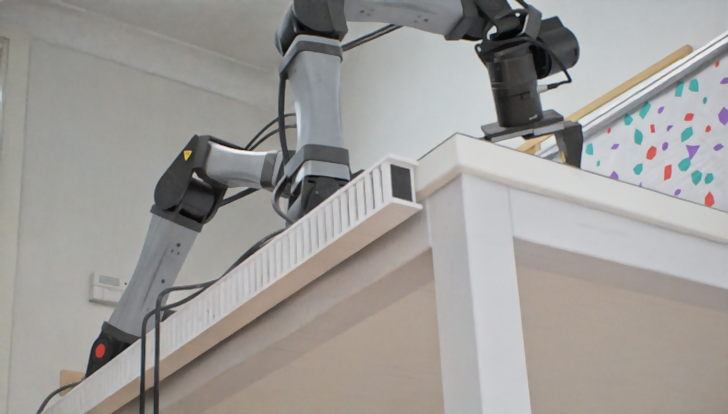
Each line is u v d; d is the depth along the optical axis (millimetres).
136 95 3523
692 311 1270
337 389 1469
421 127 3185
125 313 1761
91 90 3433
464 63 3079
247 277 1135
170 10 3432
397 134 3273
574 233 987
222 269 3496
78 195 3290
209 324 1186
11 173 3171
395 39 3368
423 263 987
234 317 1163
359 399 1515
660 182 2026
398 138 3265
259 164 1665
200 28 3524
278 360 1205
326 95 1397
